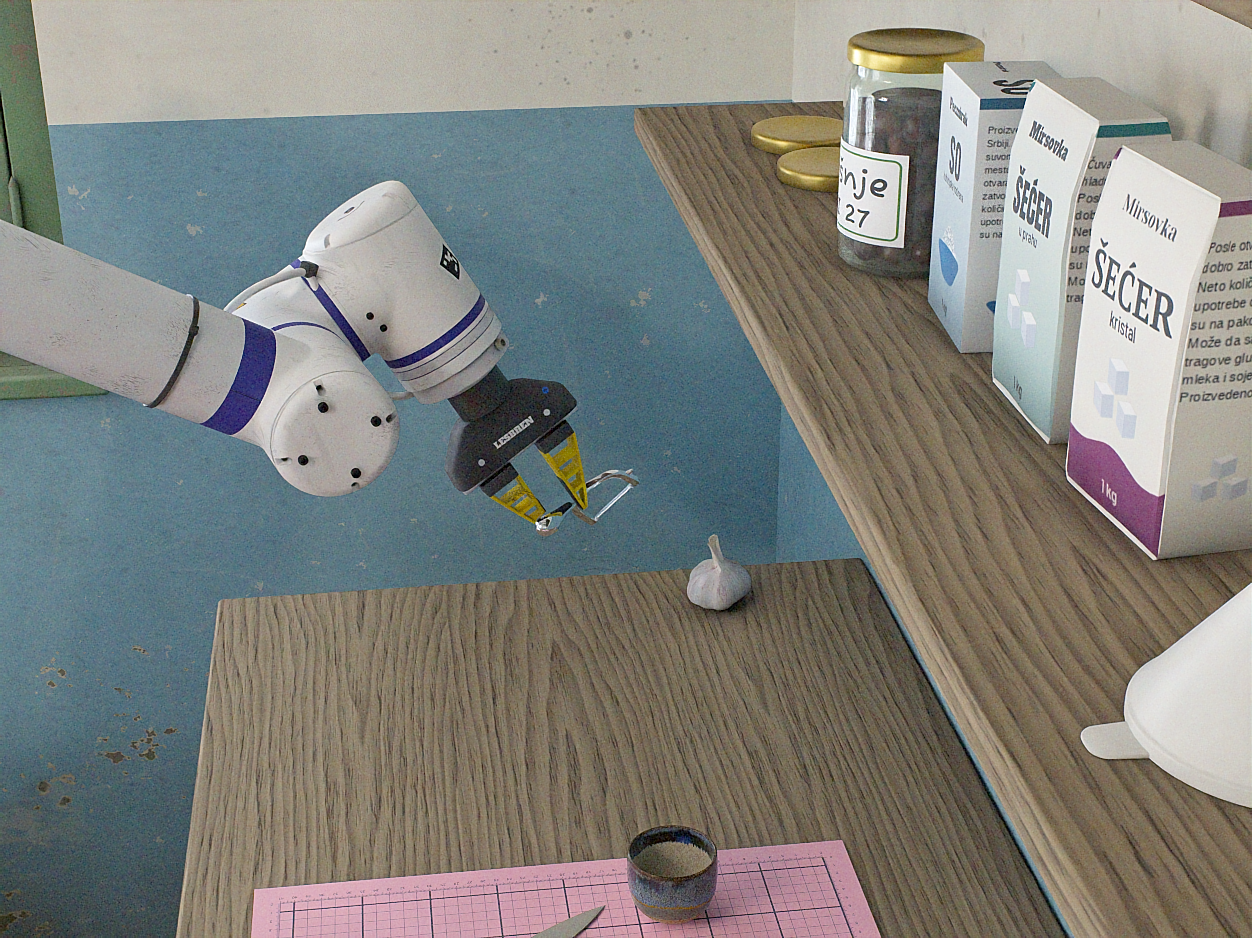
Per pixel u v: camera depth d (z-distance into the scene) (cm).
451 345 155.8
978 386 105.1
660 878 133.4
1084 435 91.0
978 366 107.9
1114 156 87.4
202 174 205.7
